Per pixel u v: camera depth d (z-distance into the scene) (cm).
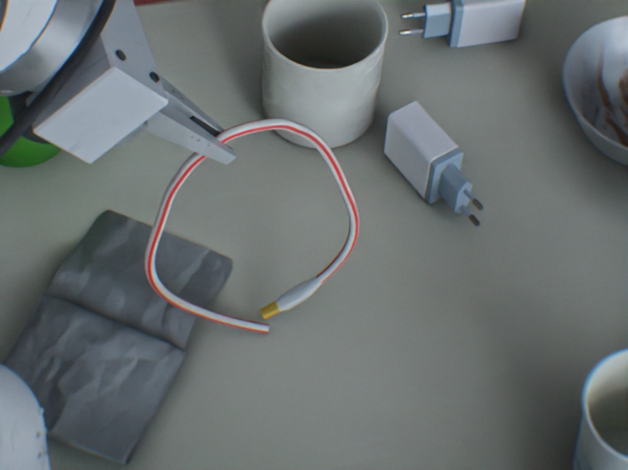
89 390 91.3
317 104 101.3
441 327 96.4
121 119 69.8
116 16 71.4
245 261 99.5
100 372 92.0
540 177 104.5
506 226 101.7
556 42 112.8
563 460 90.3
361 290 98.2
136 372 92.1
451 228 101.5
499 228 101.6
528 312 97.2
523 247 100.6
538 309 97.4
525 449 90.8
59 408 90.2
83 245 99.6
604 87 108.2
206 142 77.7
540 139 106.7
